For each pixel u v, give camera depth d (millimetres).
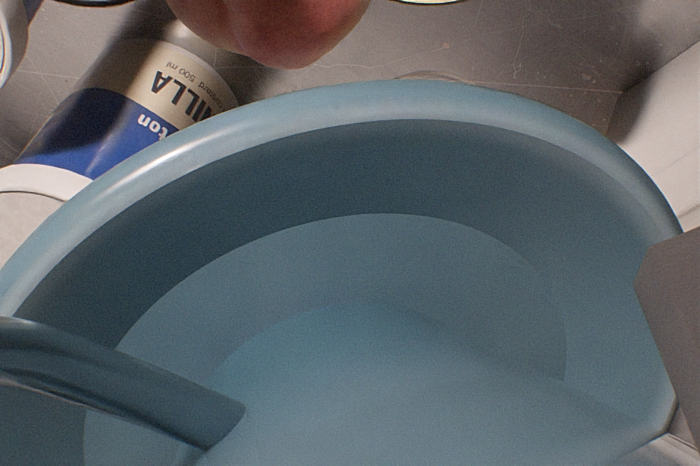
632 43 548
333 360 152
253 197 155
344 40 599
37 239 150
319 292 169
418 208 165
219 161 149
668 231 173
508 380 142
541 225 171
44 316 155
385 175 159
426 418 131
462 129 155
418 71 598
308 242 164
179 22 625
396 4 575
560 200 167
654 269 96
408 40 587
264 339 167
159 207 151
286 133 149
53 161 581
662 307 91
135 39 641
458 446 123
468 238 170
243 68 633
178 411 140
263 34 502
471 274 174
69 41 659
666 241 99
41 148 592
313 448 131
